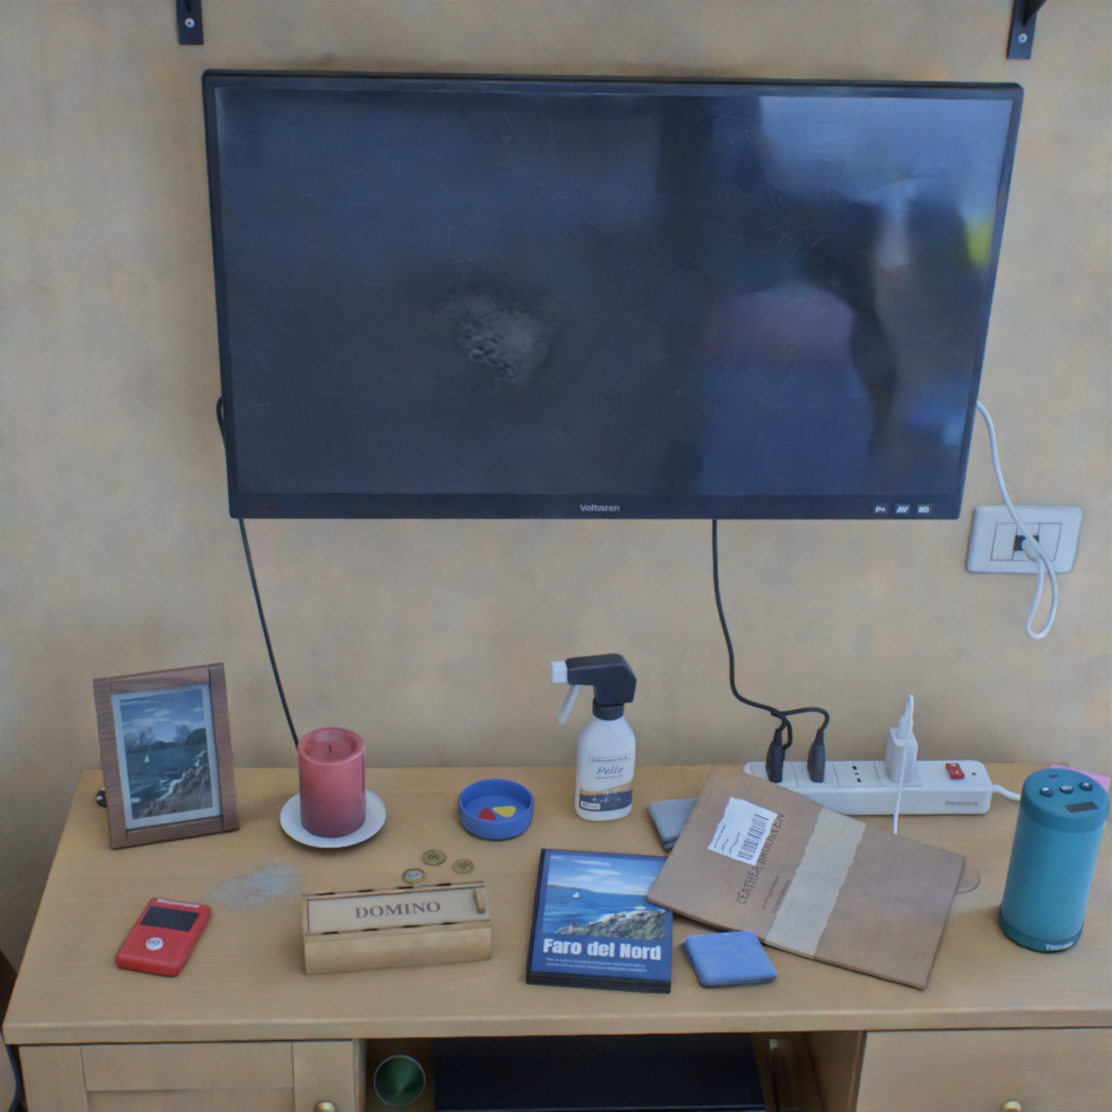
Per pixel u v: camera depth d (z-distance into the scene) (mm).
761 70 1672
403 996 1641
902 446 1755
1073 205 1751
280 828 1860
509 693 1983
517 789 1901
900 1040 1662
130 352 1769
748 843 1837
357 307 1657
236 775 1941
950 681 2007
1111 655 2002
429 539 1886
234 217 1610
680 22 1647
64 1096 1638
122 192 1693
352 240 1626
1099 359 1830
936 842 1871
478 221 1624
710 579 1928
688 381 1710
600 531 1893
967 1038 1665
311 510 1754
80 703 1959
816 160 1614
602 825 1880
